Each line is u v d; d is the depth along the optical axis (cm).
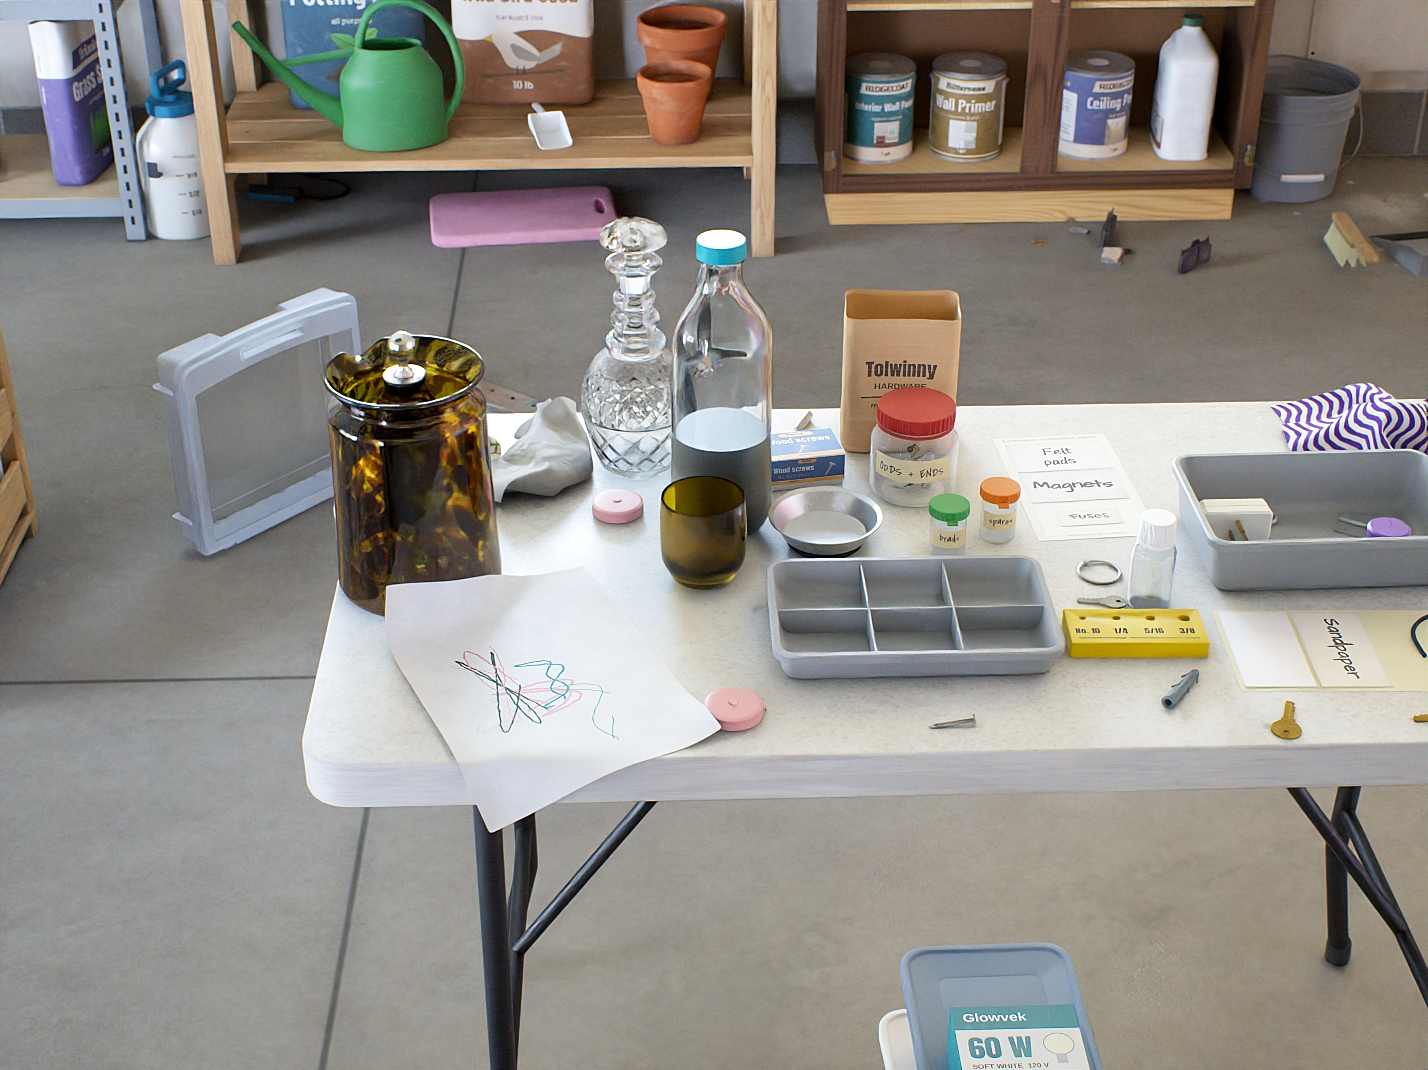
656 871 273.4
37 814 283.6
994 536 200.2
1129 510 205.9
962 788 174.4
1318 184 467.2
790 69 478.0
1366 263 440.0
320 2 443.5
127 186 443.8
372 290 428.9
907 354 210.2
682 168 486.8
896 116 450.8
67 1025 249.5
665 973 257.0
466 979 256.2
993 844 278.0
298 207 466.9
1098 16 462.2
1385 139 491.0
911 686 180.5
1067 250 446.0
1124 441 218.1
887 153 454.4
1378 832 280.0
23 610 326.7
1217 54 467.5
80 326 414.5
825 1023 249.7
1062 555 198.8
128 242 450.2
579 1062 244.3
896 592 192.5
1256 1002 252.6
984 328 413.3
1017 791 174.8
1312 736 174.3
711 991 254.3
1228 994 253.8
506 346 406.6
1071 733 174.7
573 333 411.5
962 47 464.8
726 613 190.3
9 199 445.0
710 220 460.3
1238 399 387.2
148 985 255.3
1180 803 285.4
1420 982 217.6
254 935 263.0
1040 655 179.4
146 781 289.8
